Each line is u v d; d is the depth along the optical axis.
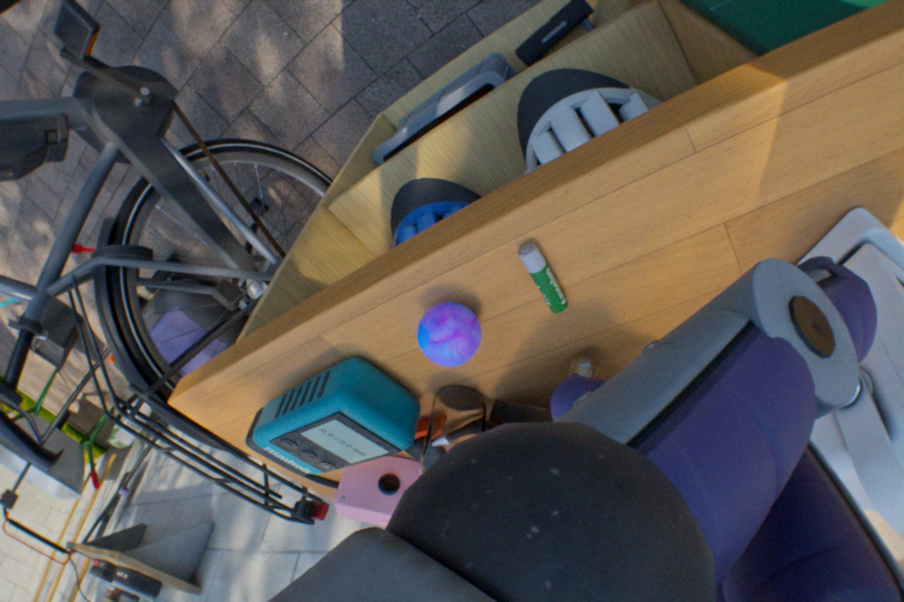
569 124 0.462
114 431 2.299
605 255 0.229
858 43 0.133
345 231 0.704
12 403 0.537
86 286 1.703
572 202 0.210
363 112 1.044
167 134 1.135
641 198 0.202
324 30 0.906
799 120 0.160
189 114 1.085
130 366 0.702
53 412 2.967
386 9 0.862
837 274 0.056
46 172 1.268
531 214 0.218
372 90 1.001
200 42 0.938
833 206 0.183
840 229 0.185
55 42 0.926
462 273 0.251
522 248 0.227
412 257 0.258
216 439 0.735
